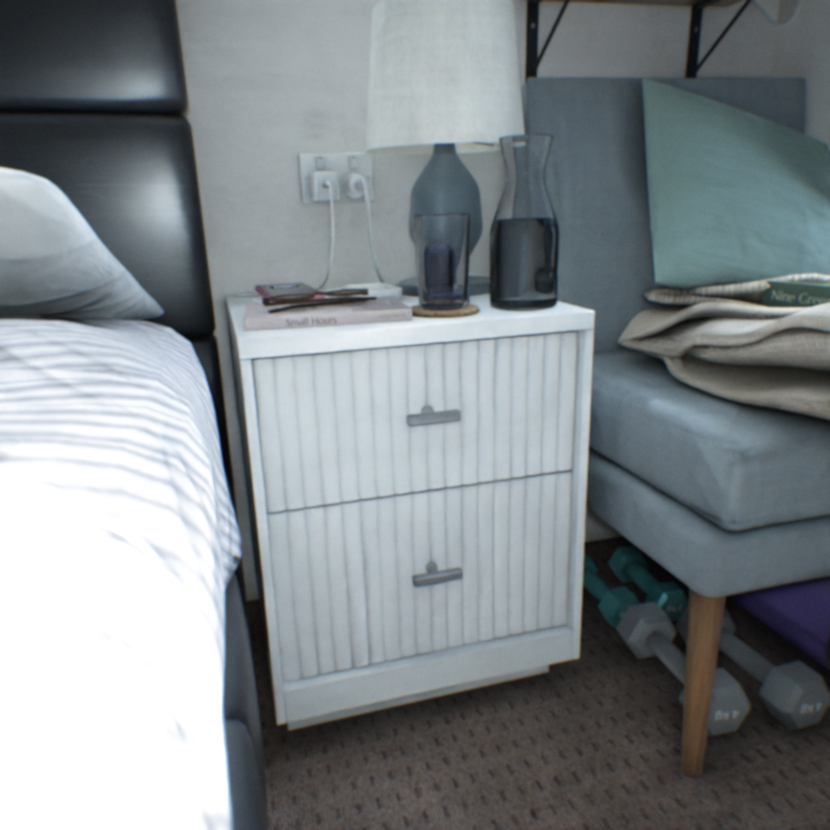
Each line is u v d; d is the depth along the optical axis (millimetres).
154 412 380
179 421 396
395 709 989
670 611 1159
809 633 1029
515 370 851
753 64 1257
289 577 843
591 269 1102
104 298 651
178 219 958
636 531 884
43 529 213
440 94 893
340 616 877
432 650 937
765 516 754
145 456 317
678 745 913
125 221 939
